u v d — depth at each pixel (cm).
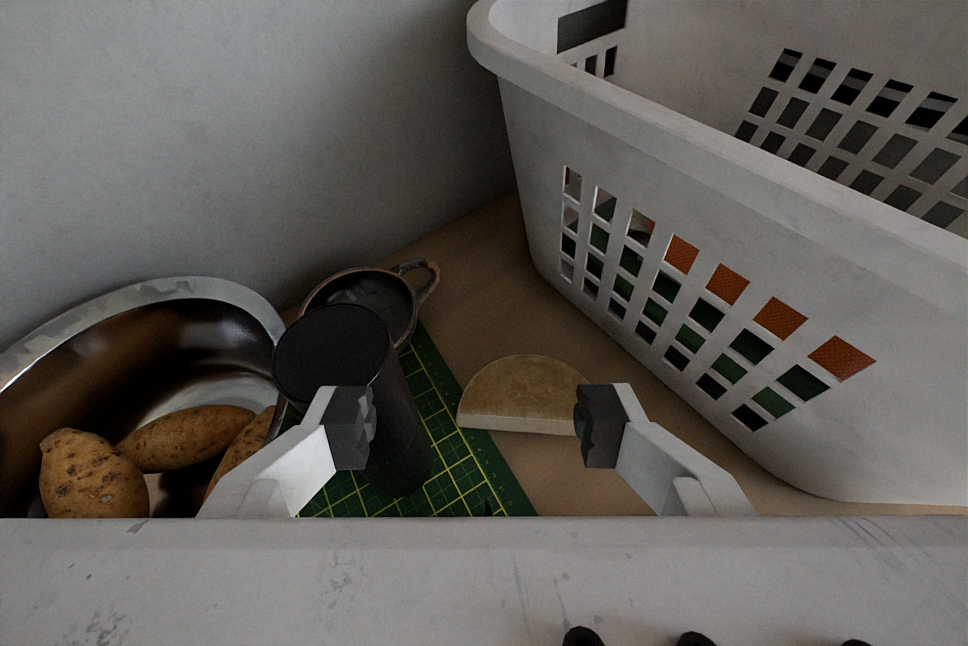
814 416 25.6
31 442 30.1
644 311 39.5
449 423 37.4
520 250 51.5
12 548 6.6
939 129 36.7
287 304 47.0
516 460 35.4
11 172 26.0
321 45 32.4
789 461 30.5
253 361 39.3
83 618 5.7
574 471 34.6
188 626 5.6
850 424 23.7
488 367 37.8
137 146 29.2
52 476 27.4
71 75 25.0
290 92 33.2
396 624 5.6
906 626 5.5
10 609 5.9
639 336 42.3
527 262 50.1
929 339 17.5
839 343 29.3
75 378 32.4
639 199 26.9
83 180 28.5
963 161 36.4
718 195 21.8
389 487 30.4
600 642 5.2
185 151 31.2
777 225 20.1
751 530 6.7
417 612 5.7
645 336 41.0
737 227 22.0
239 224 37.5
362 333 20.4
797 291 21.3
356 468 11.0
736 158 18.3
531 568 6.2
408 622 5.6
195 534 6.8
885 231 15.1
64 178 27.8
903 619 5.5
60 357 31.1
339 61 34.0
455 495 33.5
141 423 37.2
